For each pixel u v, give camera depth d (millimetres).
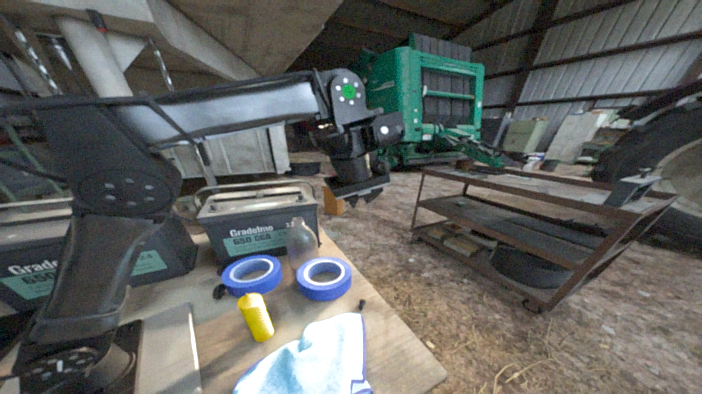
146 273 450
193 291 445
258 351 327
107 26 815
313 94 227
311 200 541
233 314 392
